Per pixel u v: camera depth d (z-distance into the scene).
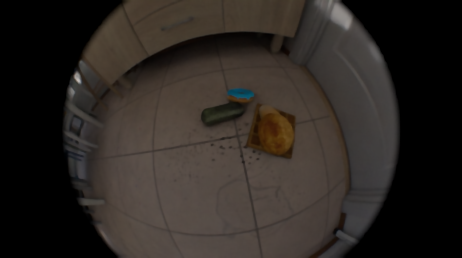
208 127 0.335
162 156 0.303
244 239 0.204
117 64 0.207
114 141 0.322
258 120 0.327
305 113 0.347
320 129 0.323
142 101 0.393
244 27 0.291
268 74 0.417
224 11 0.205
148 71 0.491
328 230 0.151
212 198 0.261
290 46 0.427
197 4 0.149
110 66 0.179
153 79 0.446
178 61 0.485
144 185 0.263
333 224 0.157
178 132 0.331
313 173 0.270
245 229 0.221
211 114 0.293
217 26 0.273
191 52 0.514
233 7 0.188
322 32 0.187
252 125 0.318
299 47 0.354
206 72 0.427
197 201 0.256
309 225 0.194
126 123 0.355
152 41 0.231
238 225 0.227
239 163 0.295
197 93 0.384
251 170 0.287
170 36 0.253
